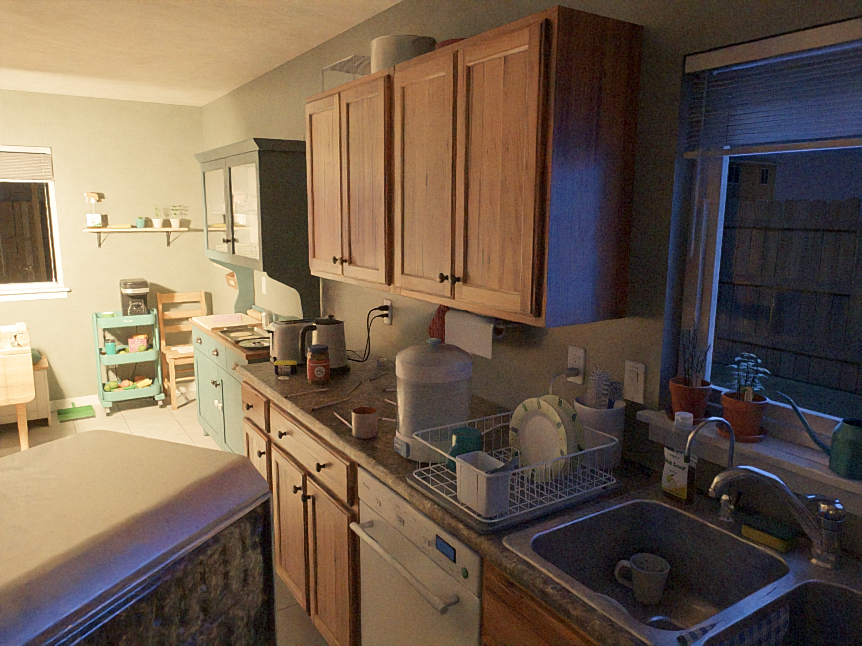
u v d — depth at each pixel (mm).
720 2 1460
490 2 2133
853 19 1240
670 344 1695
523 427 1637
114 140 5039
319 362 2508
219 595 1508
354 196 2405
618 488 1584
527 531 1382
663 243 1646
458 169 1820
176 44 3308
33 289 4867
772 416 1523
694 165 1631
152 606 1323
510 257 1673
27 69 3935
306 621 2513
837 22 1276
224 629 1534
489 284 1759
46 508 1360
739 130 1481
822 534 1247
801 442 1464
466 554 1435
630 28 1612
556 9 1477
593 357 1885
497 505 1380
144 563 1275
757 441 1474
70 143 4882
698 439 1553
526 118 1565
